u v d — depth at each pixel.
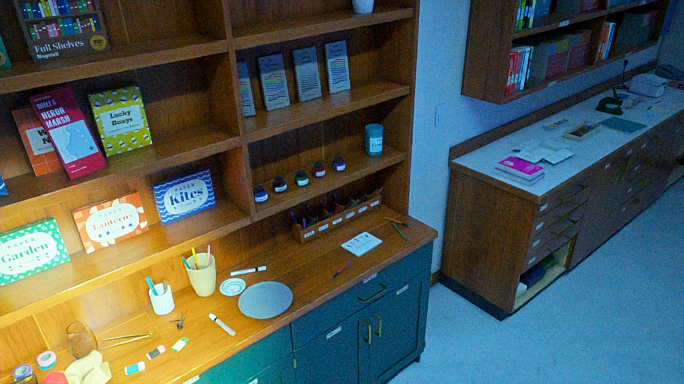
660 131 3.245
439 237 2.998
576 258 3.109
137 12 1.386
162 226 1.651
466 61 2.479
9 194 1.249
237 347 1.604
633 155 3.069
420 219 2.785
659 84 3.518
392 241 2.091
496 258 2.718
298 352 1.860
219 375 1.628
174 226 1.649
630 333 2.757
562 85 3.291
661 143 3.364
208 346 1.595
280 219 2.046
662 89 3.579
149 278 1.694
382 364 2.334
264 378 1.788
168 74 1.510
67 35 1.248
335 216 2.152
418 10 1.816
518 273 2.631
